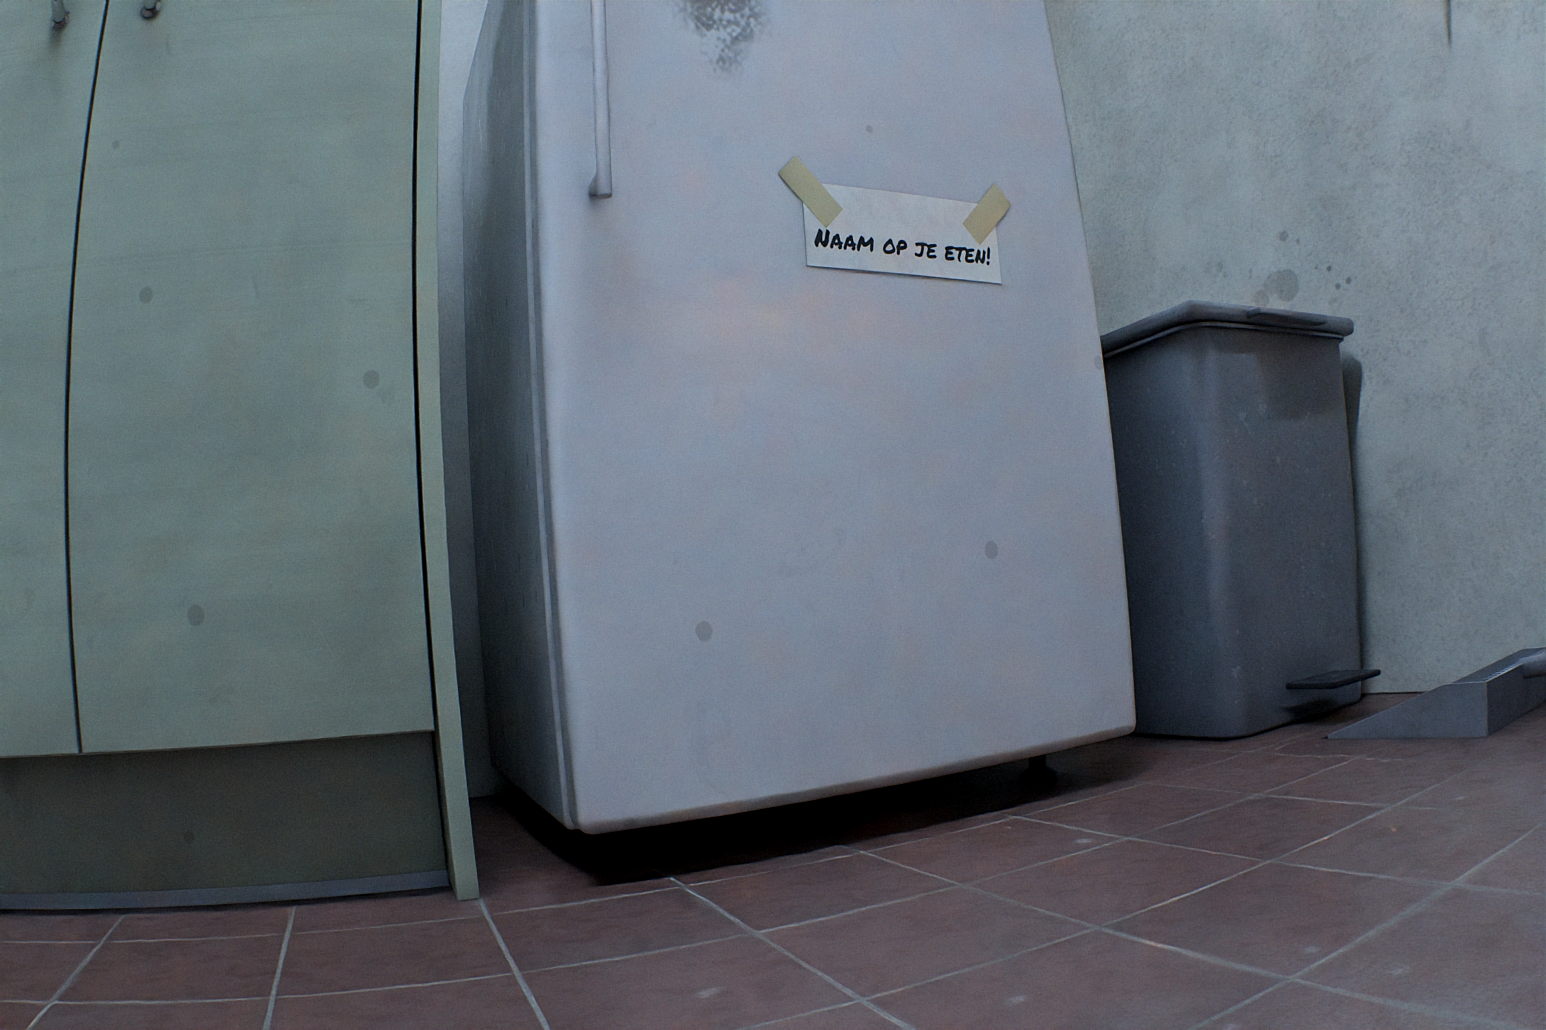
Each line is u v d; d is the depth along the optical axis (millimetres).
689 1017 513
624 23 868
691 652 844
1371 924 472
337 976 589
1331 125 1248
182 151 743
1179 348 1149
